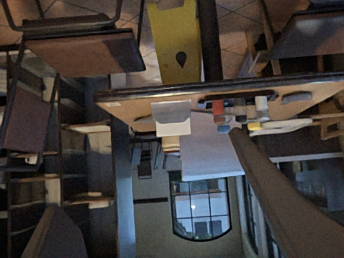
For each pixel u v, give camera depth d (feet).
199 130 3.703
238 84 2.928
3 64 7.243
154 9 5.939
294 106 4.069
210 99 3.031
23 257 0.232
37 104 4.309
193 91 2.948
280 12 6.733
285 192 0.179
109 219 7.879
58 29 3.656
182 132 3.331
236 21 6.990
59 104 6.836
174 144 4.881
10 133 3.770
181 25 5.873
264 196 0.184
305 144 7.340
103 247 7.944
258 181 0.194
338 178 7.205
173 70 5.987
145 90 2.968
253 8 6.468
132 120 4.156
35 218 7.584
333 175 7.219
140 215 27.233
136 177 27.672
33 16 6.104
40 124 4.496
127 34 3.690
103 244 7.954
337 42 4.314
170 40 5.941
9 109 3.683
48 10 5.934
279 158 7.323
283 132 7.401
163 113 3.191
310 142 7.341
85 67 4.523
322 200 8.528
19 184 7.020
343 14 3.574
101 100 2.983
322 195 8.483
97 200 6.655
